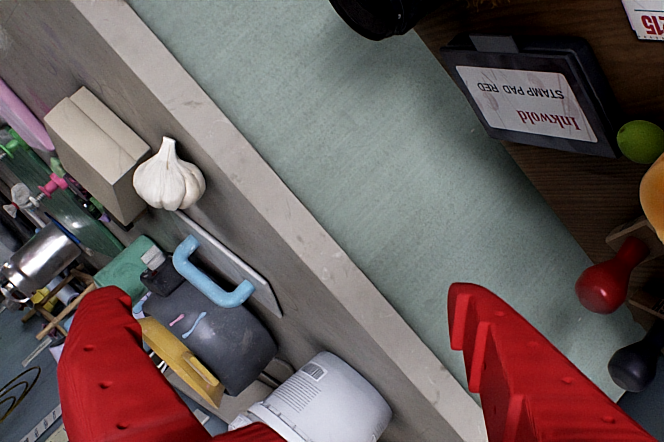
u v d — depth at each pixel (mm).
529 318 888
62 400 140
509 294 878
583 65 514
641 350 639
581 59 512
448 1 581
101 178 869
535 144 596
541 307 893
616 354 644
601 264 588
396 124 826
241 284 982
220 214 875
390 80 823
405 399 899
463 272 858
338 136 804
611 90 530
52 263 2082
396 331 823
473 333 156
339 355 966
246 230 849
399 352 825
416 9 529
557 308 900
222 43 761
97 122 871
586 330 915
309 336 1004
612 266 584
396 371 840
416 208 837
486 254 867
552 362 143
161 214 1091
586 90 518
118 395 131
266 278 941
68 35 785
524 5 530
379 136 820
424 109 837
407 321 836
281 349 1194
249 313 1106
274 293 967
